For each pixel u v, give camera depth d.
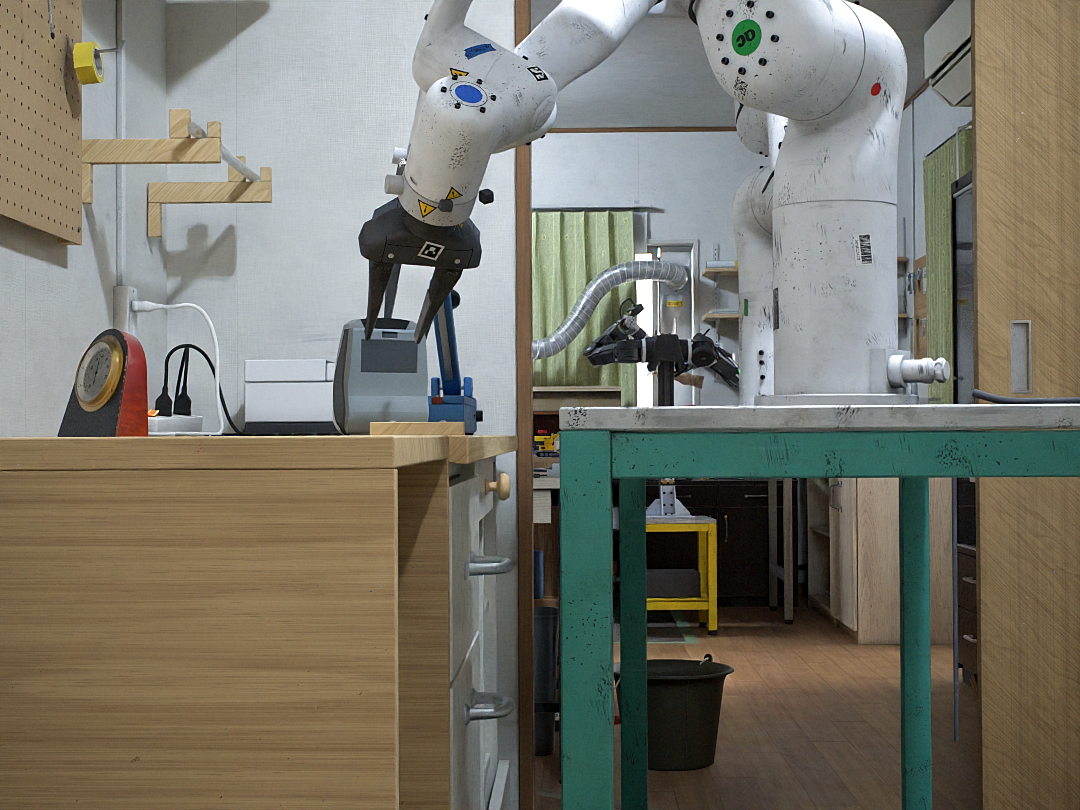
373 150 2.777
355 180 2.777
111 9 2.454
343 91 2.780
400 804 1.372
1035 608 2.687
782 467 1.107
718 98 7.681
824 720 4.671
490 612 2.681
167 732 0.964
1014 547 2.689
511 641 2.758
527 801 2.744
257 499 0.965
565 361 8.293
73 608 0.967
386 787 0.961
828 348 1.218
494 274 2.769
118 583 0.966
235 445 0.966
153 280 2.692
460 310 2.769
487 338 2.768
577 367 8.311
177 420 2.481
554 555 5.106
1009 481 2.691
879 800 3.649
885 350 1.214
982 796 2.685
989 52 2.704
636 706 2.163
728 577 7.734
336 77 2.780
